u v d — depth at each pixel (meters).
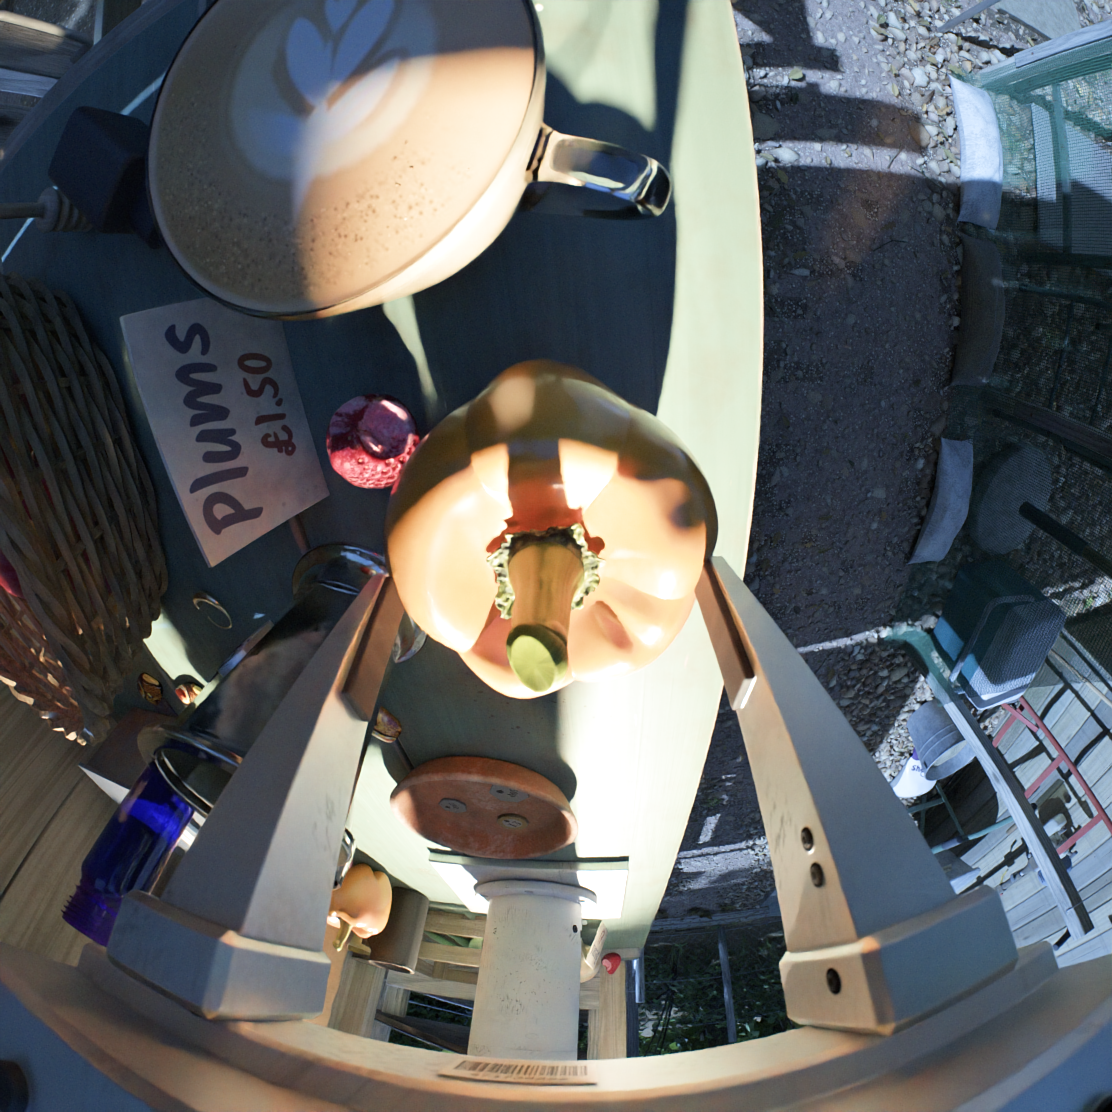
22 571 0.087
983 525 0.892
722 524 0.162
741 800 1.759
